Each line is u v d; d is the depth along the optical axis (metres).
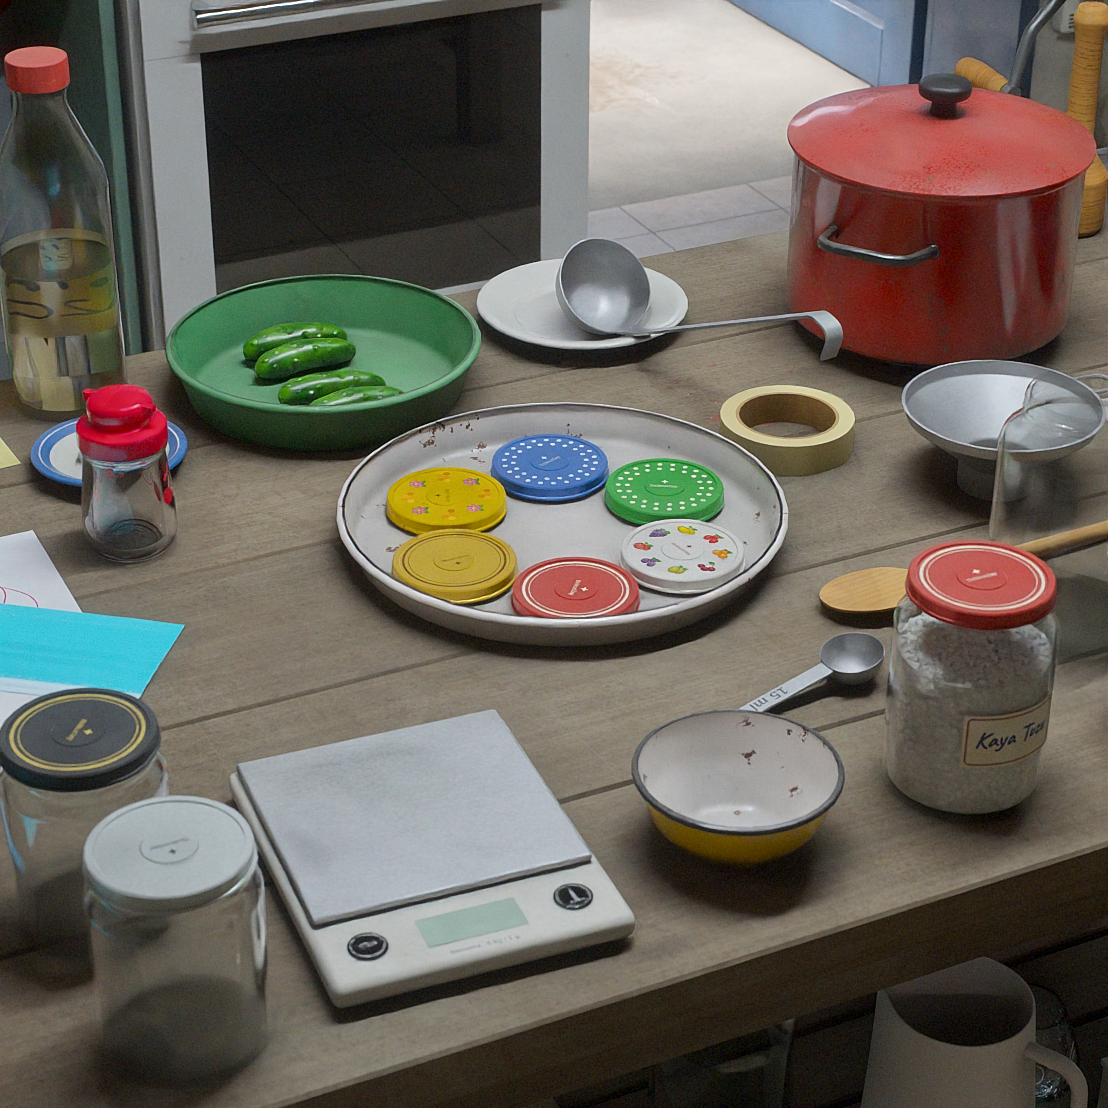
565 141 3.297
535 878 1.368
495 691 1.563
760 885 1.396
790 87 4.824
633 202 4.325
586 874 1.371
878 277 1.890
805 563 1.700
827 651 1.579
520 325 1.994
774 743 1.455
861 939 1.376
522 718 1.537
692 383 1.933
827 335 1.739
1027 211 1.862
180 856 1.219
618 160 4.493
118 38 3.061
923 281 1.879
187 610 1.643
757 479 1.763
